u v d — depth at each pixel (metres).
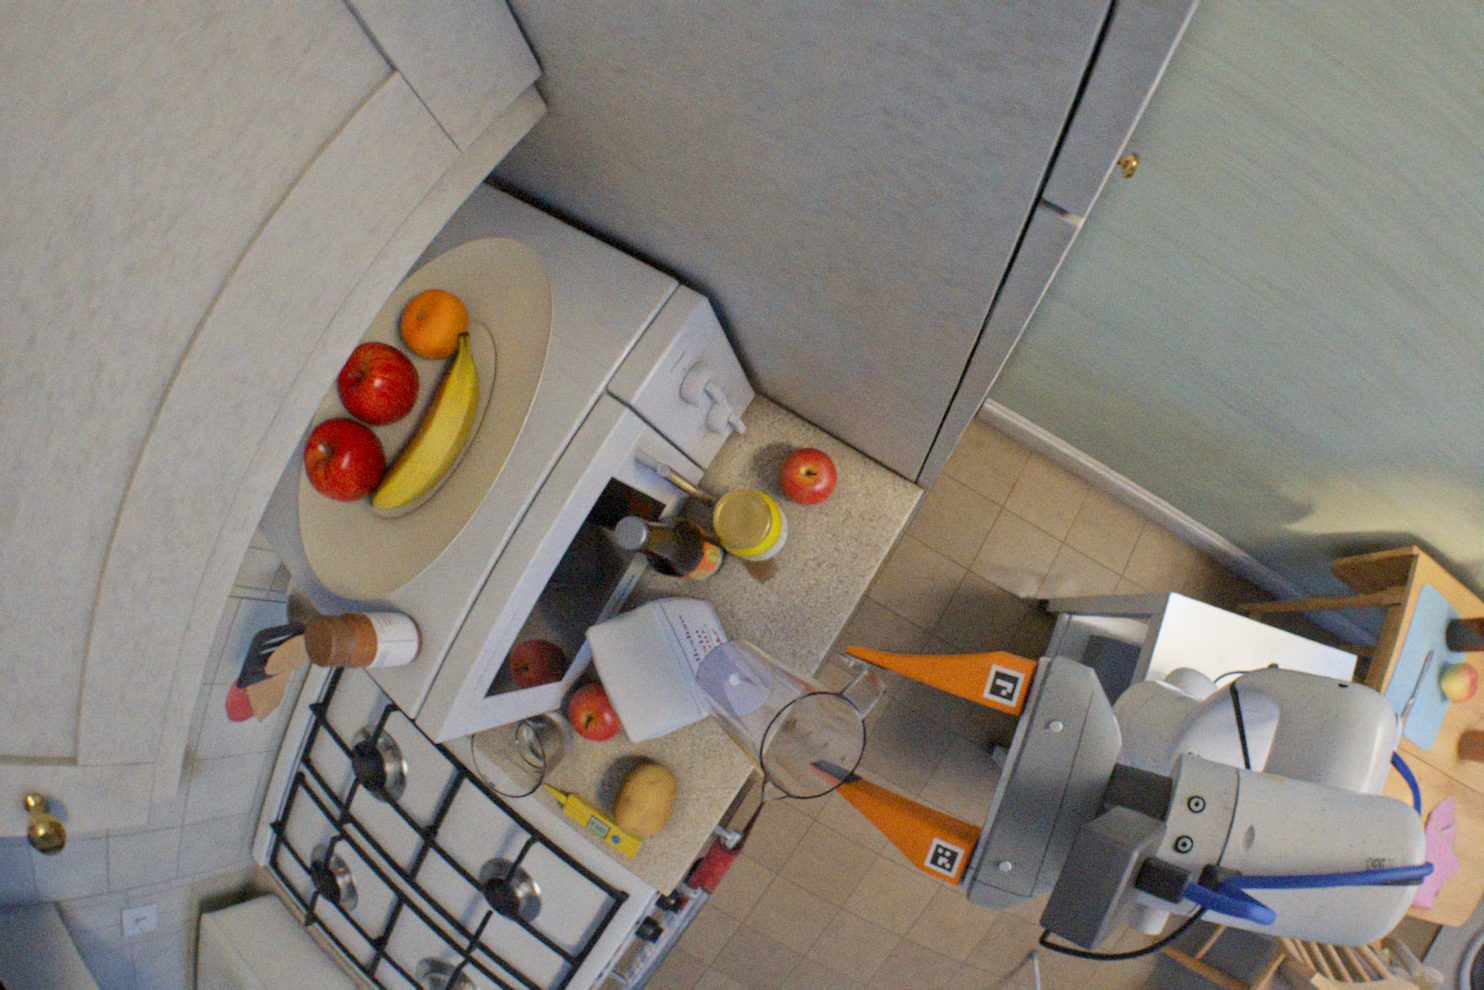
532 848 0.568
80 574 0.113
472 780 0.576
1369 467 0.827
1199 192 0.632
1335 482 0.928
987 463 1.635
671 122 0.275
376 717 0.603
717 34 0.199
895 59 0.172
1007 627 1.510
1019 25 0.137
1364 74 0.370
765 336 0.515
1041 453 1.627
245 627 0.461
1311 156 0.487
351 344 0.273
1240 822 0.181
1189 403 1.035
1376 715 0.215
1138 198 0.704
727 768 0.601
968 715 1.446
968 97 0.171
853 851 1.339
